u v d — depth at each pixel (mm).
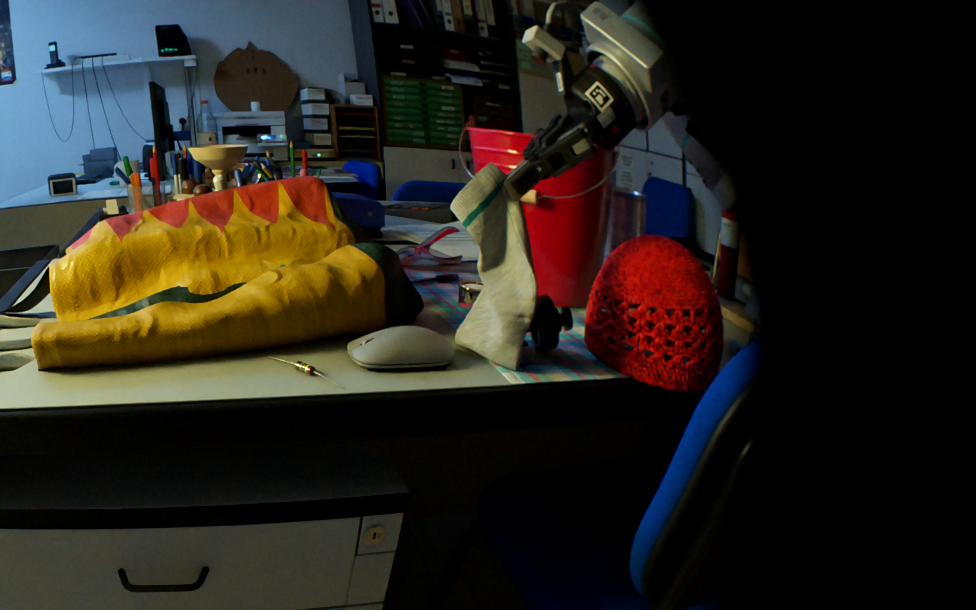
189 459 611
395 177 2965
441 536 1342
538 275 617
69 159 3586
